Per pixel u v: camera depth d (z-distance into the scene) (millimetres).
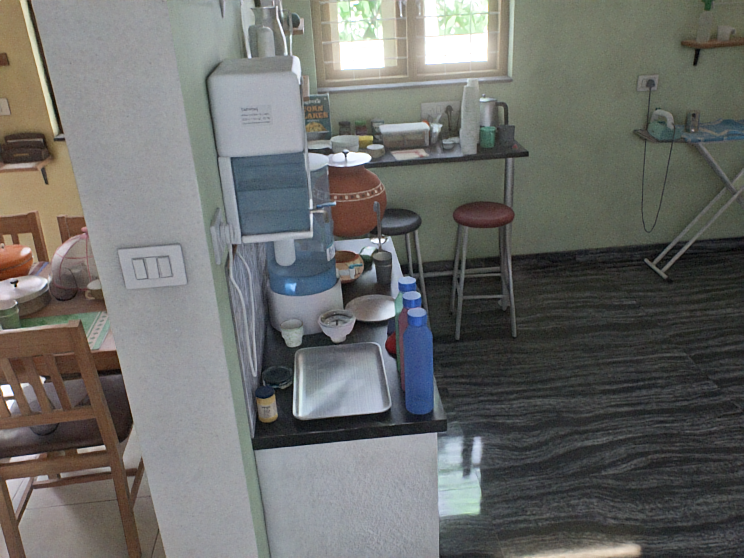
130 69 1199
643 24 3843
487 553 2310
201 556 1675
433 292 4121
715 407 2974
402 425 1754
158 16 1168
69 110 1217
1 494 2209
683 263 4323
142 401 1479
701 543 2307
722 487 2538
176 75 1210
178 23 1241
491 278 4261
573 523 2412
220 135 1527
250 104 1505
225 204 1594
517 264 4380
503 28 3872
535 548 2320
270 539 1893
